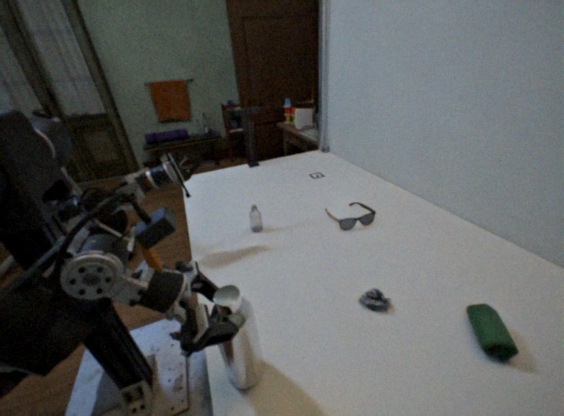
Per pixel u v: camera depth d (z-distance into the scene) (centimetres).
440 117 83.7
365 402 41.4
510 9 60.7
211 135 359.0
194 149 380.4
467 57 71.9
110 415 66.2
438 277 63.3
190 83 339.3
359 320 54.5
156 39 305.5
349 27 113.1
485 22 66.0
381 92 105.0
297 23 238.3
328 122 148.8
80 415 67.5
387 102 103.4
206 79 343.9
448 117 81.2
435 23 77.9
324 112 147.4
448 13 73.8
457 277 62.9
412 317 54.2
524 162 65.5
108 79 306.7
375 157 118.4
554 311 53.0
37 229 41.6
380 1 94.5
